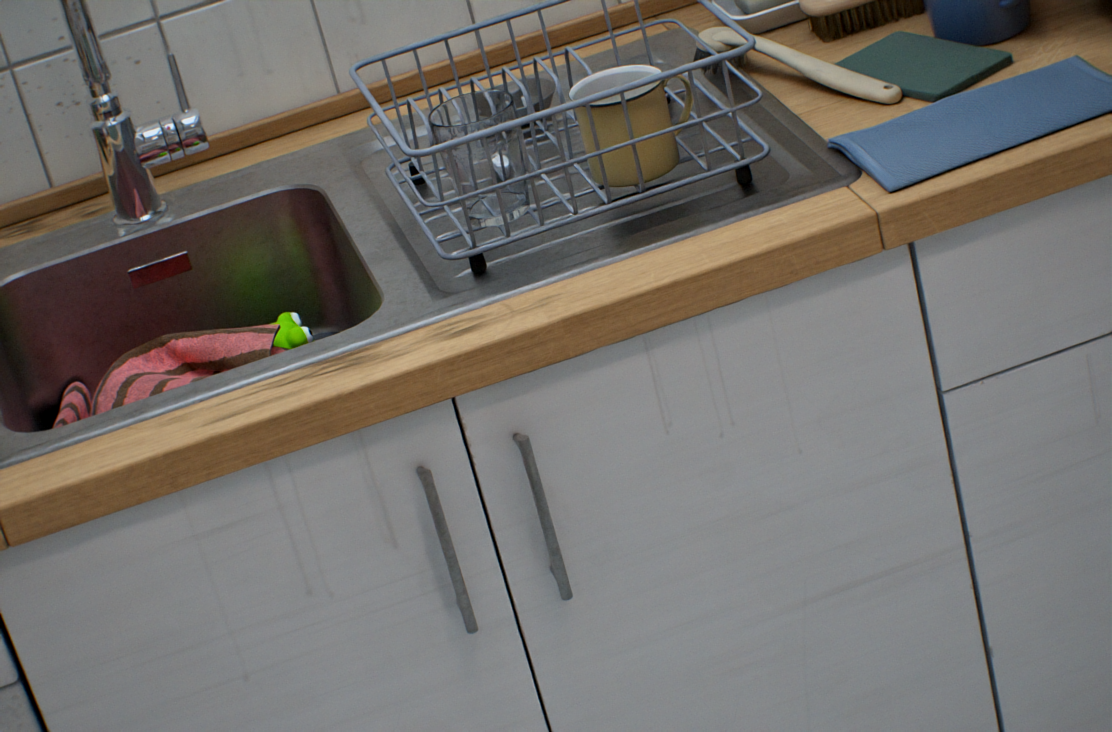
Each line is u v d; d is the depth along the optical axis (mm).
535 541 2137
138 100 2510
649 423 2122
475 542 2122
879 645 2273
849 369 2153
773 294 2106
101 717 2093
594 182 2275
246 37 2515
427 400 2036
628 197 2226
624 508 2147
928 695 2310
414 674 2156
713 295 2068
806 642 2251
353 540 2091
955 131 2166
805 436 2167
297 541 2078
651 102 2155
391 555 2106
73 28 2143
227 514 2051
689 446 2141
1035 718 2354
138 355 2298
